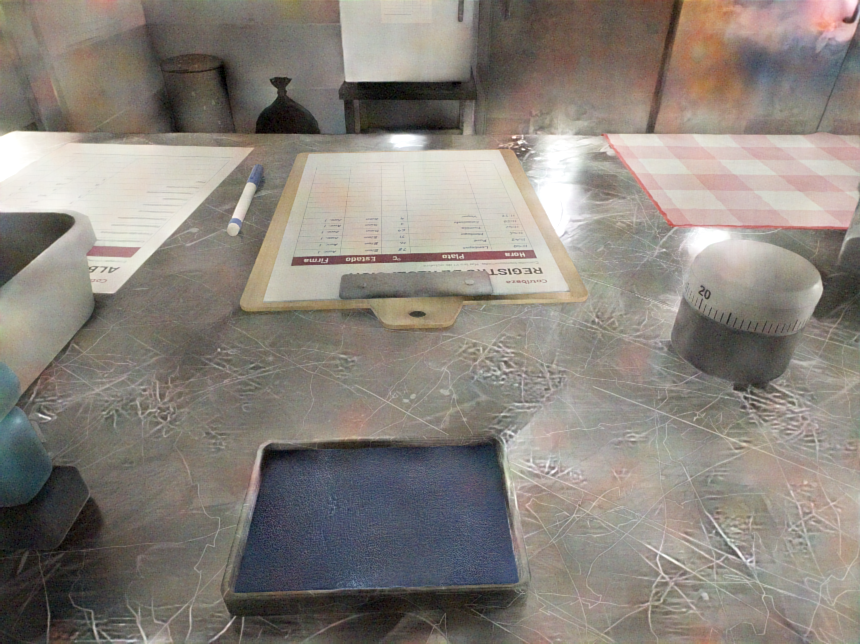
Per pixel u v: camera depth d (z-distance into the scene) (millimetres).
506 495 237
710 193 521
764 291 277
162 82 3166
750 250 302
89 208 492
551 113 2440
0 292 271
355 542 218
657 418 287
